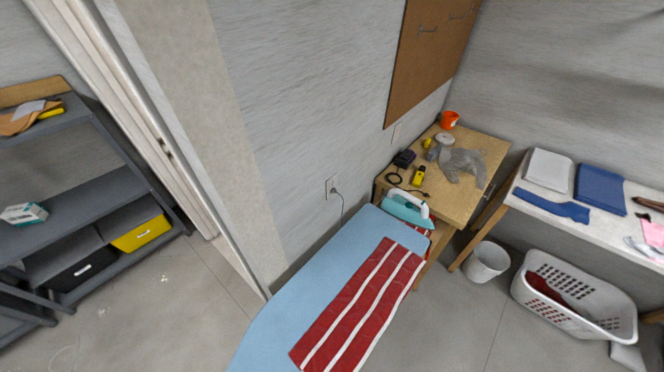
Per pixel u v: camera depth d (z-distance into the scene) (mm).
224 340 1559
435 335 1564
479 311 1664
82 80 1494
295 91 589
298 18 499
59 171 1614
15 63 1279
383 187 1335
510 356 1480
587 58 1162
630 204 1182
